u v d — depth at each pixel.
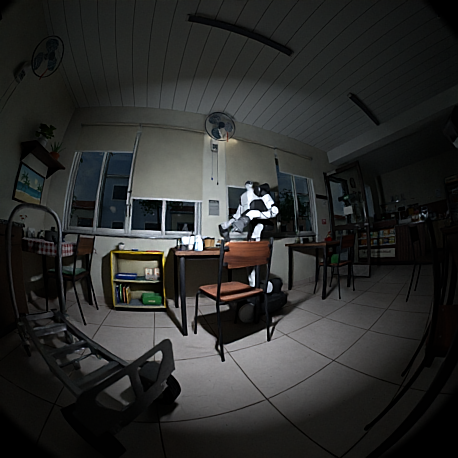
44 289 1.305
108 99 1.872
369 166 3.909
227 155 2.494
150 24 0.912
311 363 0.692
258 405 0.440
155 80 1.733
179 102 2.221
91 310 1.334
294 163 2.965
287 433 0.229
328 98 1.902
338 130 2.633
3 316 0.332
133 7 0.648
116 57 1.217
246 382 0.630
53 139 1.473
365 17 0.449
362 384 0.345
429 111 0.963
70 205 1.737
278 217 2.729
